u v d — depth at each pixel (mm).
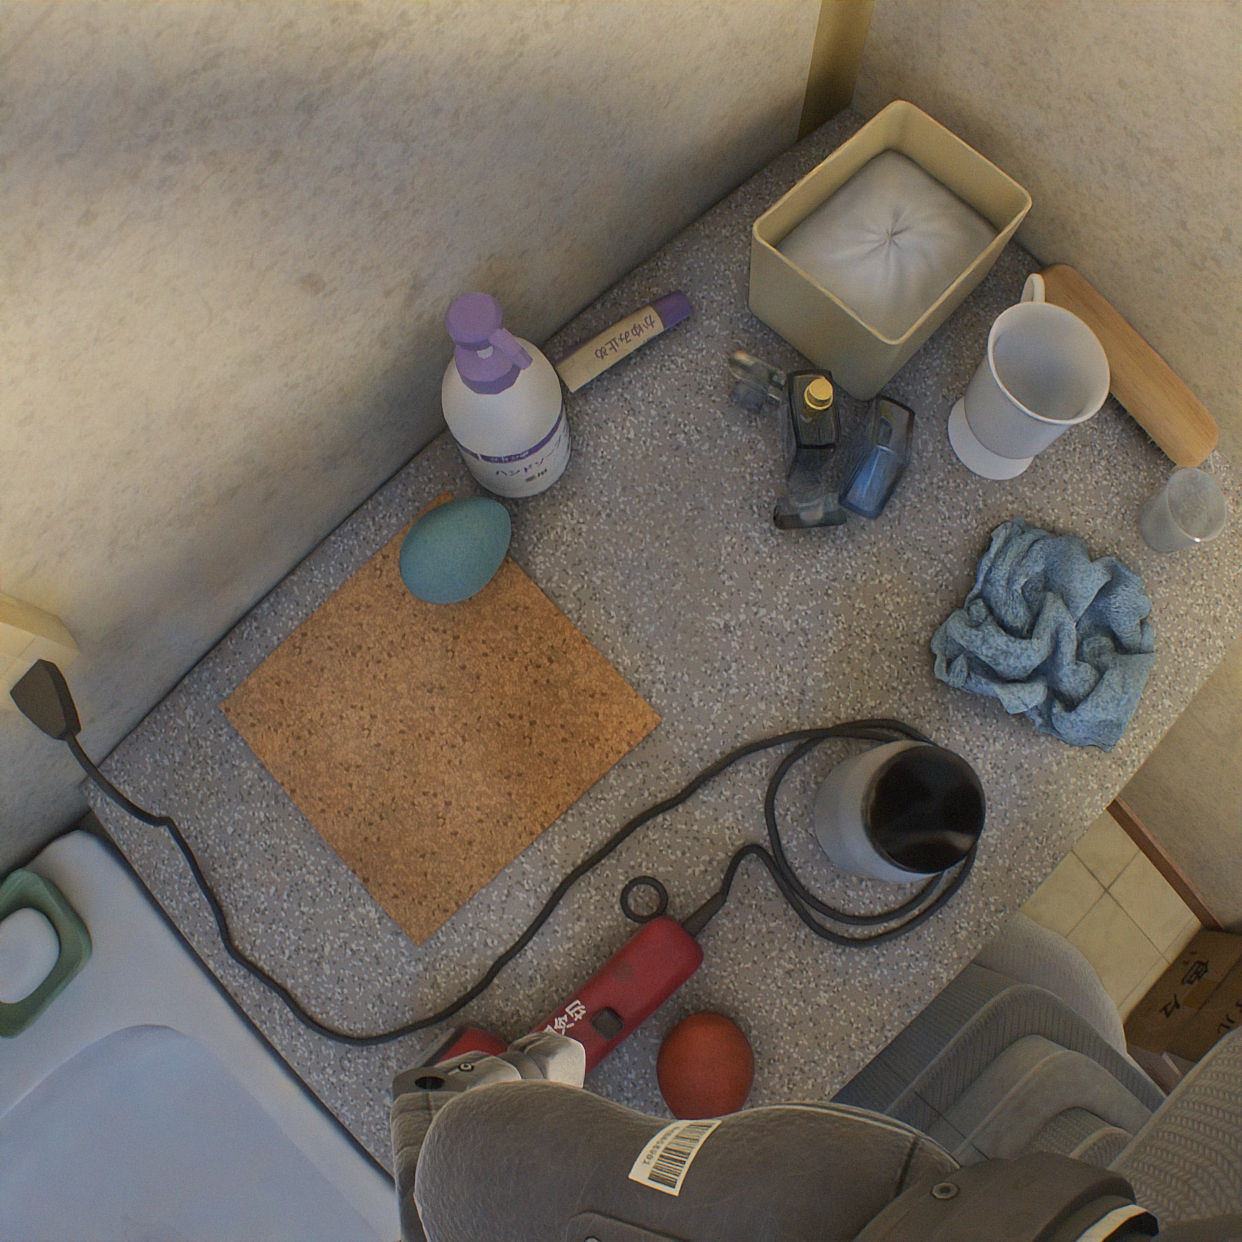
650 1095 612
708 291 712
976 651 630
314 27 334
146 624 593
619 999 578
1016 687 613
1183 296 611
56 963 655
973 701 650
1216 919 1301
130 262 363
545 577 678
